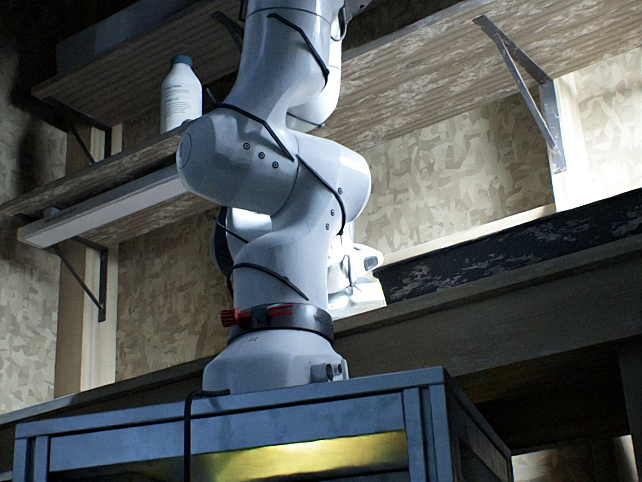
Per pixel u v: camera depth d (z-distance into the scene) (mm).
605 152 1939
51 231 2316
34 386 2403
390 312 1393
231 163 1261
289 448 1021
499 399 1776
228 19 2271
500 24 1779
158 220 2416
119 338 2556
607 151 1938
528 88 1967
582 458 1795
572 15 1764
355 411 995
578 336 1250
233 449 1020
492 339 1316
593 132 1966
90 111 2593
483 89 1964
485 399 1781
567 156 1880
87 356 2435
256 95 1300
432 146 2175
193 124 1286
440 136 2170
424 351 1368
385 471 1328
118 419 1068
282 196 1303
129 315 2560
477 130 2121
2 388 2330
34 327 2450
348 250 1640
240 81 1329
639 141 1906
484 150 2097
